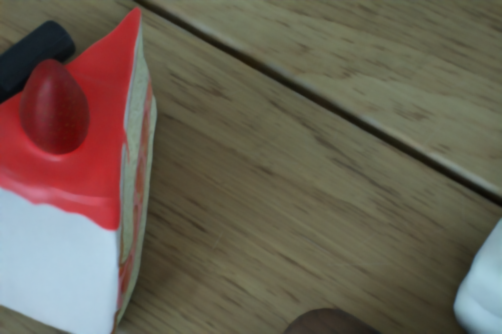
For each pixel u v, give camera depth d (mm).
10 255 421
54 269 414
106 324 424
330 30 509
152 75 497
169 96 492
